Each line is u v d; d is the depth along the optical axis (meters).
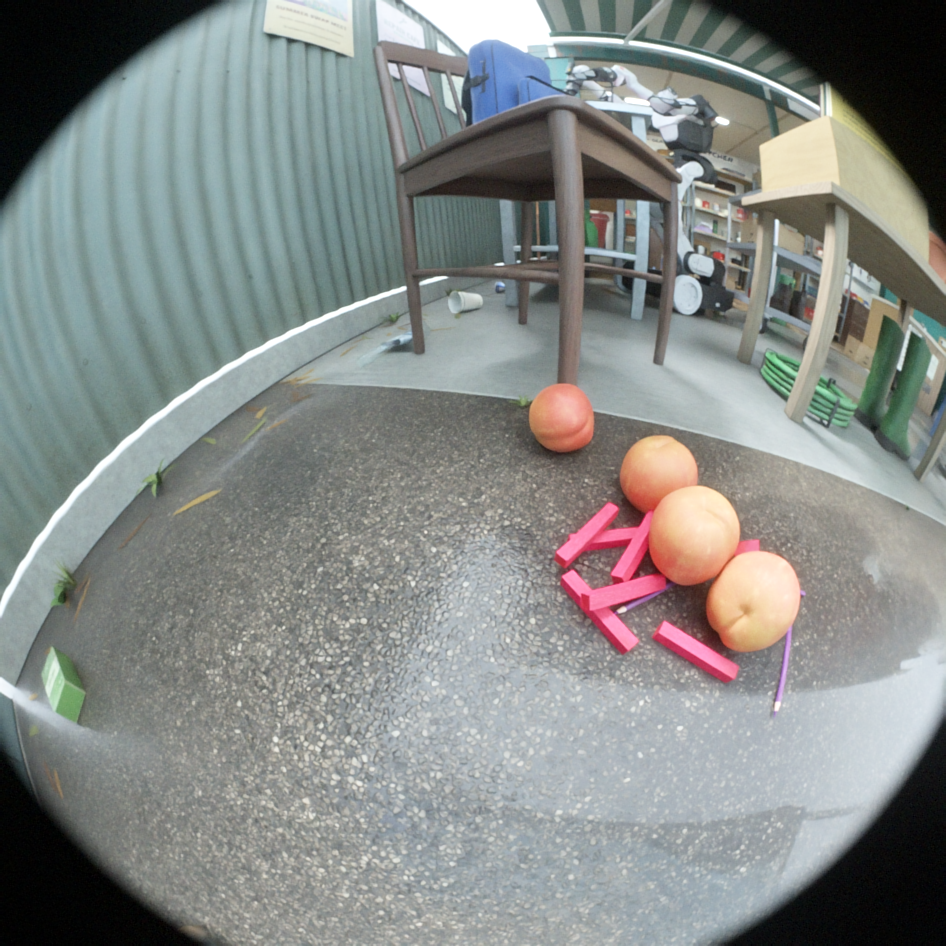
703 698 0.148
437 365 0.644
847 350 1.265
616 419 0.434
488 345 0.724
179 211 0.292
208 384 0.530
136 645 0.186
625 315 0.996
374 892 0.061
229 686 0.179
